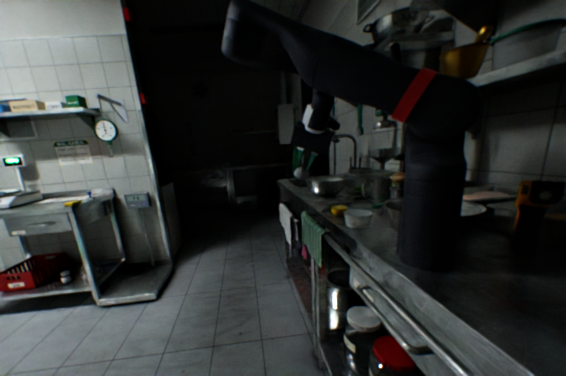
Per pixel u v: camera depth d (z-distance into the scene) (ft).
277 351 4.470
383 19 3.298
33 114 6.063
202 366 4.286
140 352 4.715
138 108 7.002
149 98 14.890
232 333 5.009
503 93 2.642
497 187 2.597
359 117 4.372
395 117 1.310
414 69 1.216
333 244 2.078
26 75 6.554
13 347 5.135
